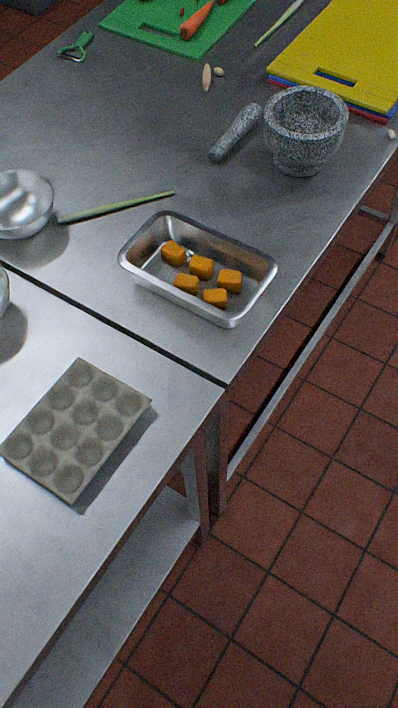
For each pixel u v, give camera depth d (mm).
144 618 1617
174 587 1656
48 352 1031
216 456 1355
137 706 1512
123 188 1240
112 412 938
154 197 1213
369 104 1303
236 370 1001
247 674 1541
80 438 916
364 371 2002
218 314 984
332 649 1566
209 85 1399
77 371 994
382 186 2460
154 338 1040
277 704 1506
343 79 1368
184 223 1098
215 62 1460
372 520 1739
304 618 1606
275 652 1566
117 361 1017
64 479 900
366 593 1636
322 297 2171
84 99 1398
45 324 1062
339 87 1336
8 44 3067
